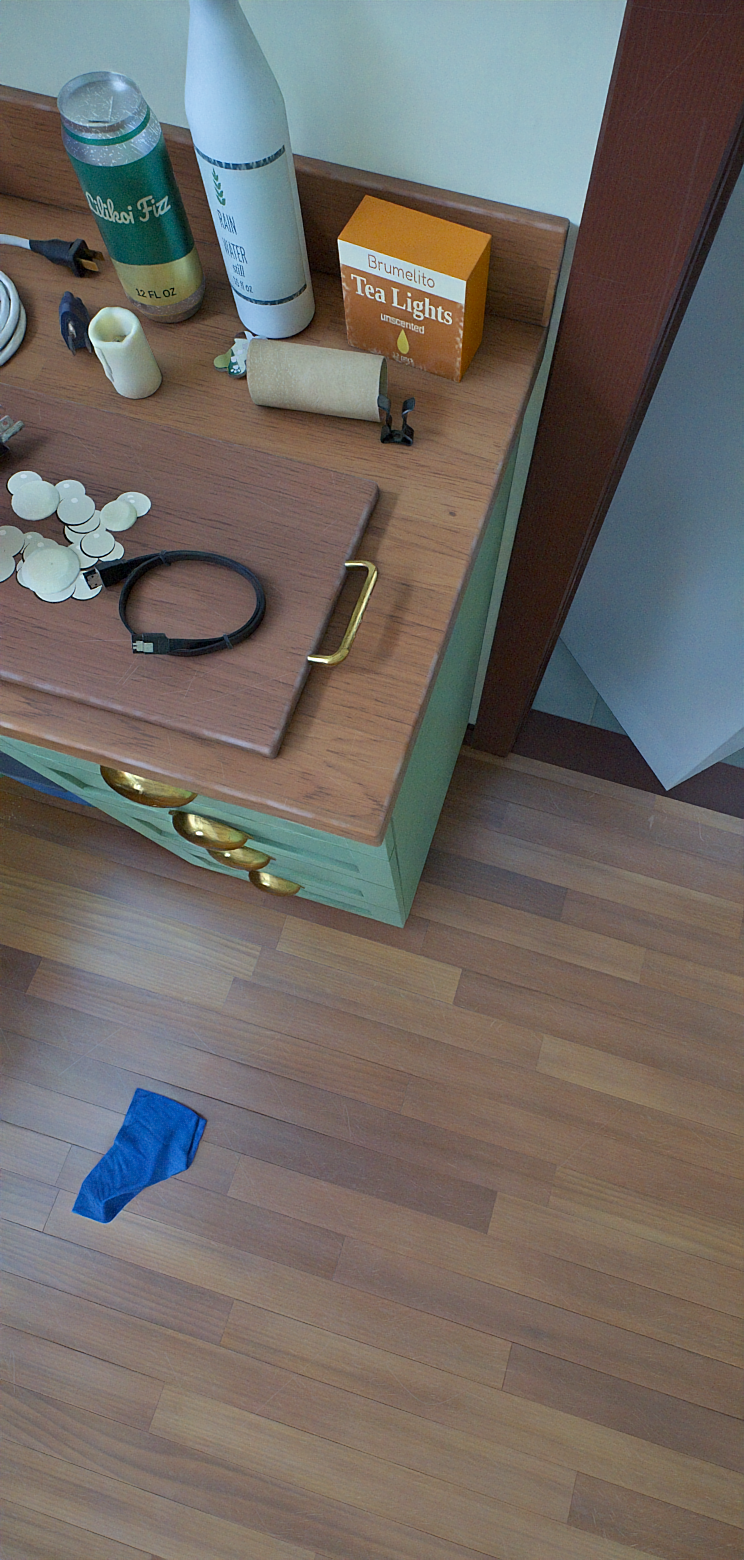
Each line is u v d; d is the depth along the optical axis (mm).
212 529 448
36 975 1244
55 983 1241
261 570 440
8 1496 1027
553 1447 1061
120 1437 1051
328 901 1143
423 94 421
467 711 1157
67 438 466
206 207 512
